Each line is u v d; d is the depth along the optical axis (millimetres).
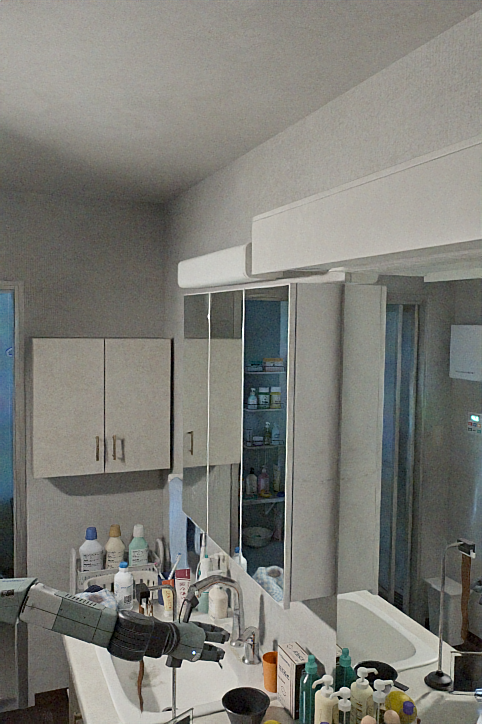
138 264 3096
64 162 2331
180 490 2637
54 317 2969
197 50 1344
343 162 1590
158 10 1172
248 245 1647
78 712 2082
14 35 1285
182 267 2157
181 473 2833
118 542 3008
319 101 1645
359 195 1061
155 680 2124
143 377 2937
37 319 2942
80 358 2827
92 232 3007
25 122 1858
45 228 2929
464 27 1190
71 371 2817
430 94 1282
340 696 1506
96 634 1192
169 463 3010
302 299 1564
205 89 1571
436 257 1179
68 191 2865
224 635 1340
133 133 1953
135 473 3159
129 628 1189
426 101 1293
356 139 1534
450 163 856
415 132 1327
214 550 2512
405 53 1344
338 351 1610
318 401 1599
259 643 2097
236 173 2251
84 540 3088
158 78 1504
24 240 2899
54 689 3082
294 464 1585
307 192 1766
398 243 964
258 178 2074
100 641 1190
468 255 1135
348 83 1518
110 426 2896
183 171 2446
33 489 2985
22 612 1195
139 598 1509
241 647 2052
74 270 2988
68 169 2440
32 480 2980
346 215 1100
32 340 2766
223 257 1793
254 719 1638
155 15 1192
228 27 1236
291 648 1764
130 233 3072
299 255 1263
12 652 3516
